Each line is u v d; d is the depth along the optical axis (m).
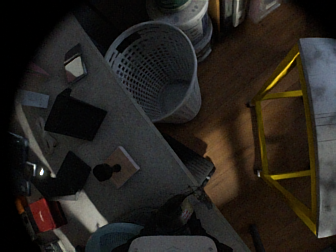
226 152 1.081
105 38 0.805
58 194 0.378
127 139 0.411
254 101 0.852
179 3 0.590
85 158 0.443
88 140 0.422
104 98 0.418
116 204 0.431
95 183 0.441
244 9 0.805
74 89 0.438
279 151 1.012
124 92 0.405
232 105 1.054
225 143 1.078
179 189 0.391
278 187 0.640
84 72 0.414
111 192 0.431
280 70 0.451
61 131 0.367
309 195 0.986
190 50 0.550
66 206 0.473
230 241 0.373
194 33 0.742
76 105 0.361
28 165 0.461
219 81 1.061
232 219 1.100
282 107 0.991
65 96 0.324
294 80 0.963
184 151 1.016
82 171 0.433
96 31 0.733
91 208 0.451
